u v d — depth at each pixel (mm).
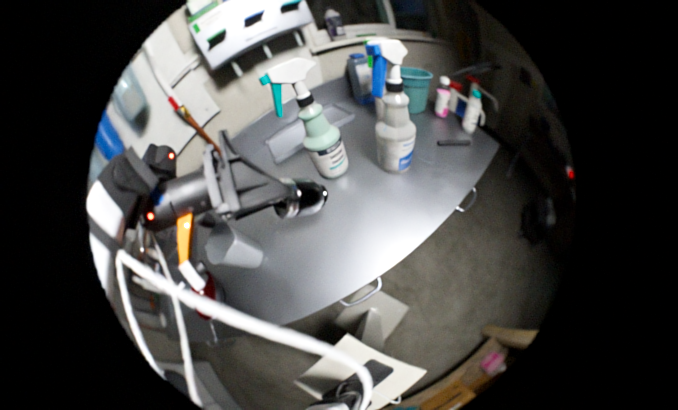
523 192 760
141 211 68
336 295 265
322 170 383
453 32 359
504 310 405
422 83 343
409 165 346
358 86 500
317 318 956
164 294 373
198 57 182
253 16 135
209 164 135
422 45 486
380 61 147
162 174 113
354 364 60
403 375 145
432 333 647
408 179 347
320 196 236
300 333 908
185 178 122
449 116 421
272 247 357
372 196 353
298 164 480
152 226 86
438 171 332
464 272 793
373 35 415
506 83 481
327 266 301
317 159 348
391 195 340
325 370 198
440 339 589
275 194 181
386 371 161
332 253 312
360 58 398
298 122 603
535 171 626
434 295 805
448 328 615
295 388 566
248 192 159
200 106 334
